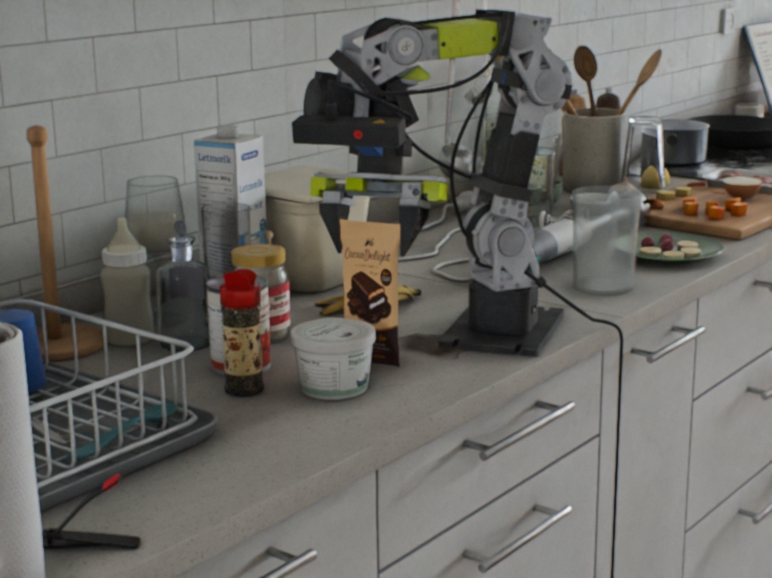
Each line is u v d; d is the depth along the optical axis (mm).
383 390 1515
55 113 1713
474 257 1689
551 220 2210
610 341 1748
